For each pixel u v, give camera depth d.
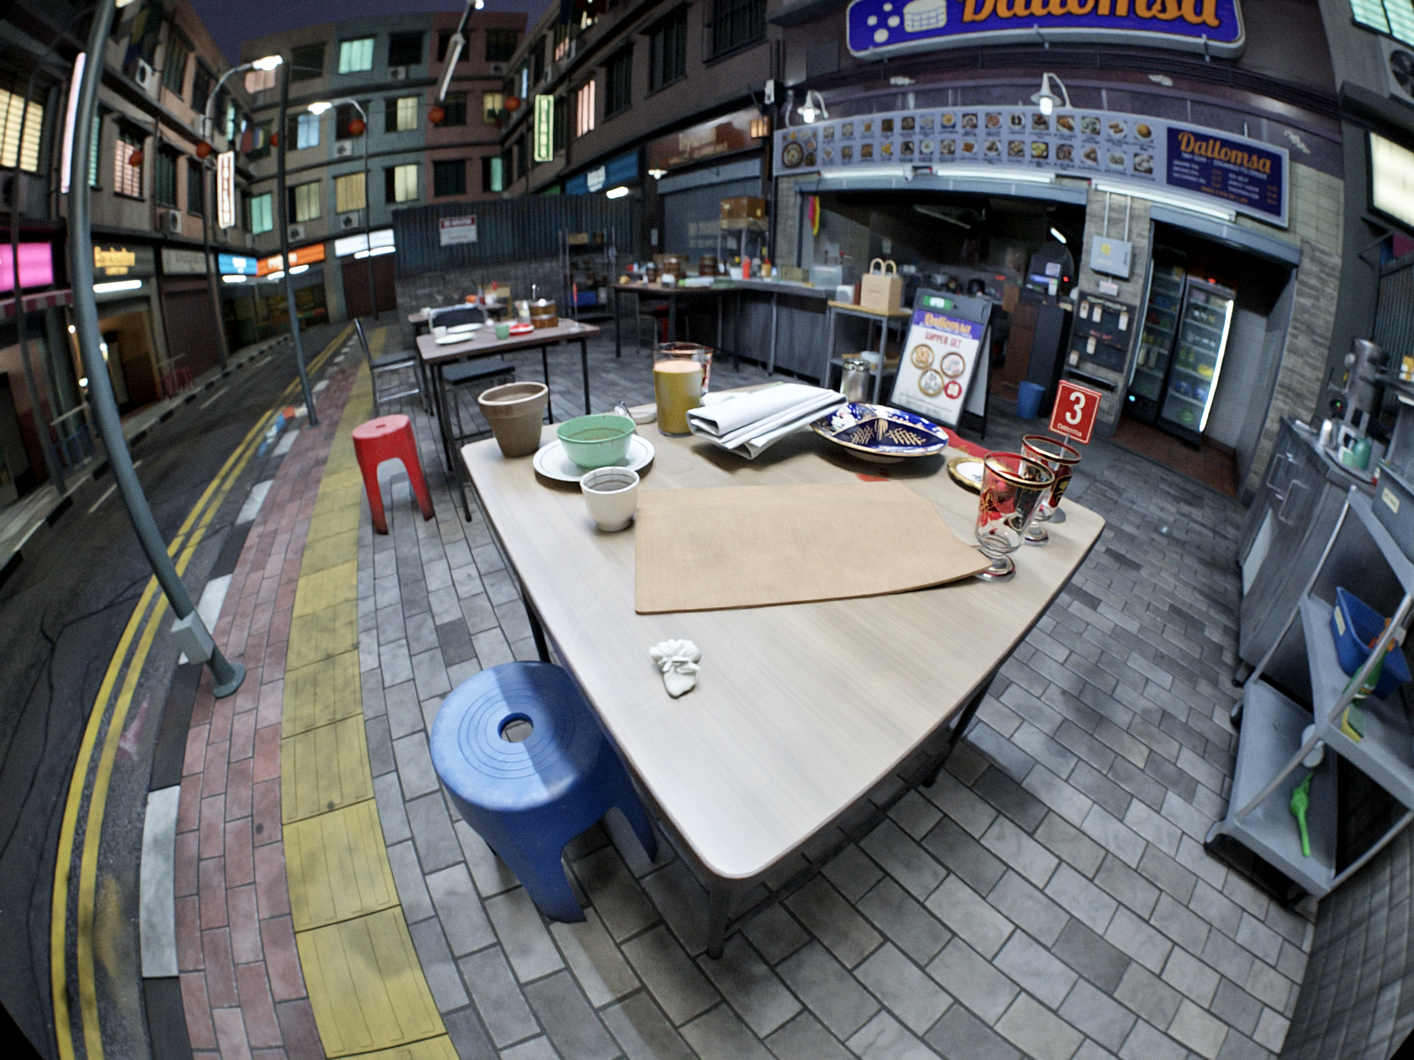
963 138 3.471
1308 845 0.366
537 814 0.542
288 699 1.052
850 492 0.641
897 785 1.001
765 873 0.241
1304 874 0.315
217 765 0.777
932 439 0.740
